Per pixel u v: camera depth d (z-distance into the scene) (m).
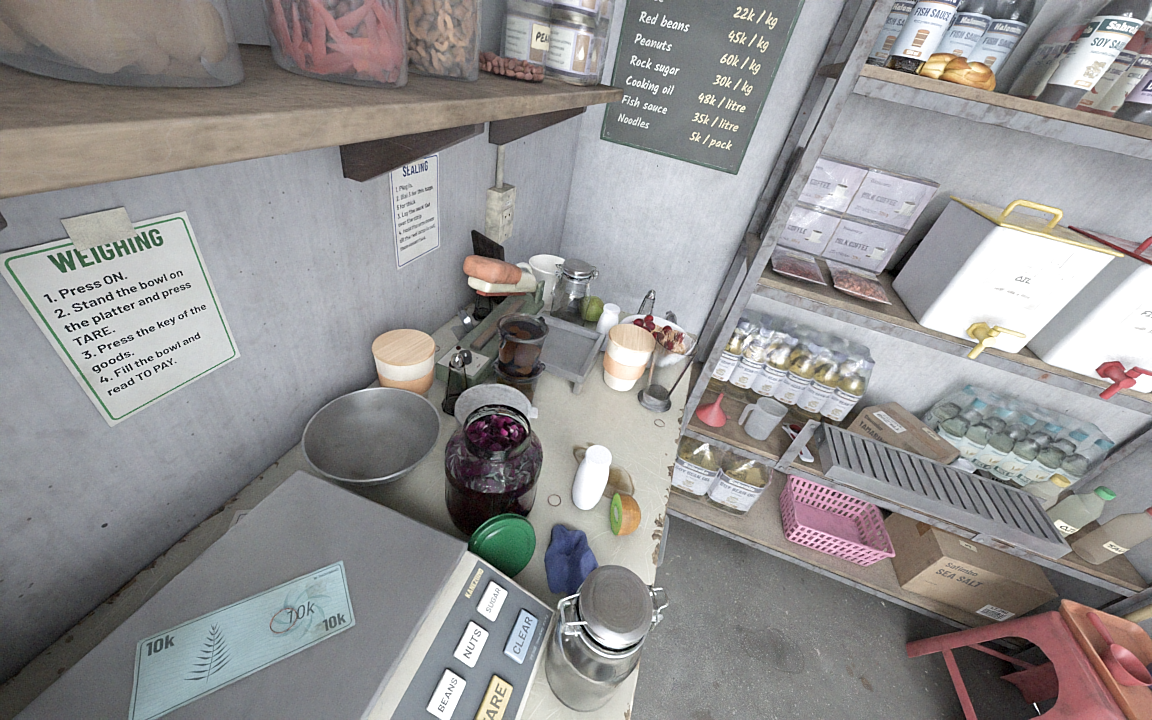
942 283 0.930
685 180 1.321
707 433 1.333
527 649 0.409
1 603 0.349
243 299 0.460
